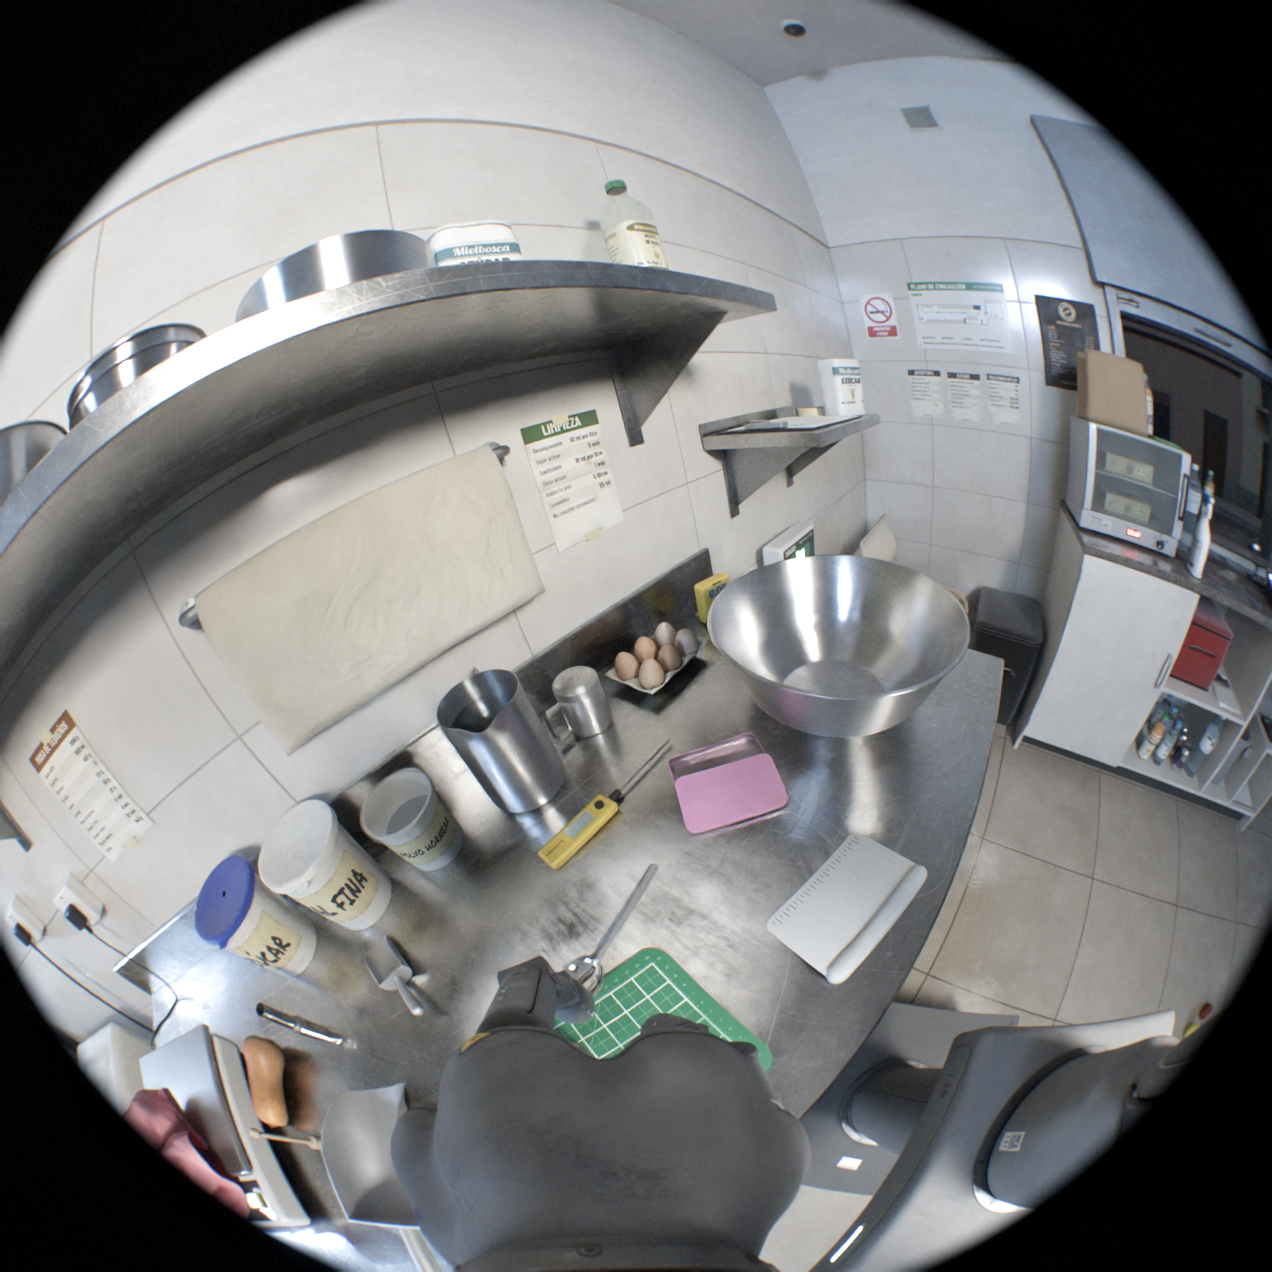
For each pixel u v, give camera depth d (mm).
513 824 492
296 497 356
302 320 135
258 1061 128
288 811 377
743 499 902
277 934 278
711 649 727
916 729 454
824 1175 188
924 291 896
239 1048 148
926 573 1615
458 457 431
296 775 419
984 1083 84
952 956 663
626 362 593
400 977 293
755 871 370
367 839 493
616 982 294
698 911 347
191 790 298
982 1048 115
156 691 257
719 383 797
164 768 266
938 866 298
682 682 668
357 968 310
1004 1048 101
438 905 394
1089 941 410
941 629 450
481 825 498
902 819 361
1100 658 716
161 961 181
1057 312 528
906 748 436
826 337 1117
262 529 335
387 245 166
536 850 451
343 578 358
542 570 633
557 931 354
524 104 239
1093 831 677
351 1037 226
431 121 188
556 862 417
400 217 280
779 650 630
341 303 147
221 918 226
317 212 197
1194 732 472
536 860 438
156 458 132
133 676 229
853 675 572
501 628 609
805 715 413
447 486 418
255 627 297
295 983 273
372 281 153
